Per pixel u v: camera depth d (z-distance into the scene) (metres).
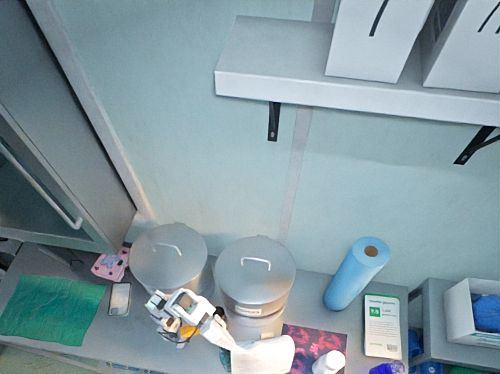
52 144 0.416
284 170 0.500
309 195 0.543
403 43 0.240
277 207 0.589
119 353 0.705
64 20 0.354
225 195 0.585
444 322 0.661
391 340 0.691
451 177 0.452
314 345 0.706
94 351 0.708
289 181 0.519
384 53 0.249
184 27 0.337
